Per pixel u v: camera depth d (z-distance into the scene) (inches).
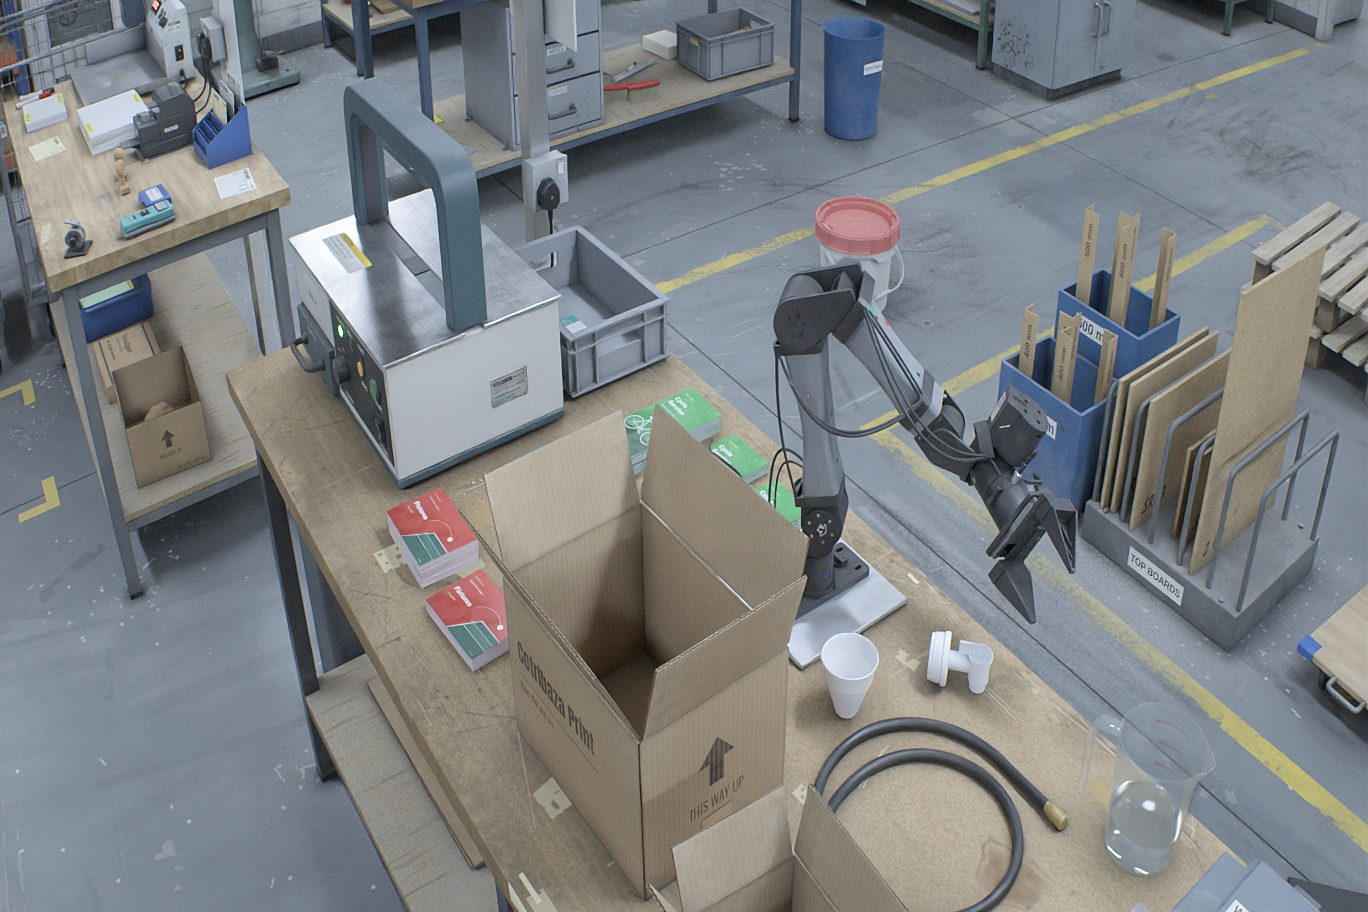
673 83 222.45
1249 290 113.02
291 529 139.94
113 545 137.20
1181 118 241.34
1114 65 253.02
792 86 230.44
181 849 104.42
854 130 225.56
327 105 244.91
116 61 156.44
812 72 254.85
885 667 69.95
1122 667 122.63
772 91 245.95
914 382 65.41
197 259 172.34
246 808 108.51
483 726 66.48
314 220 202.98
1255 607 124.42
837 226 175.66
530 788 63.22
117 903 99.32
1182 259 192.31
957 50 268.06
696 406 87.88
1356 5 306.84
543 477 62.89
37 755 111.77
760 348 170.06
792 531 57.07
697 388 92.05
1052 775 63.51
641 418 86.75
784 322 66.05
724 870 52.21
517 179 213.62
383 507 81.16
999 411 65.74
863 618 72.47
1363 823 105.19
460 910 90.17
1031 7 241.82
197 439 132.14
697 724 55.65
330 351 87.90
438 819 96.78
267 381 93.18
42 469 148.78
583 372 90.52
